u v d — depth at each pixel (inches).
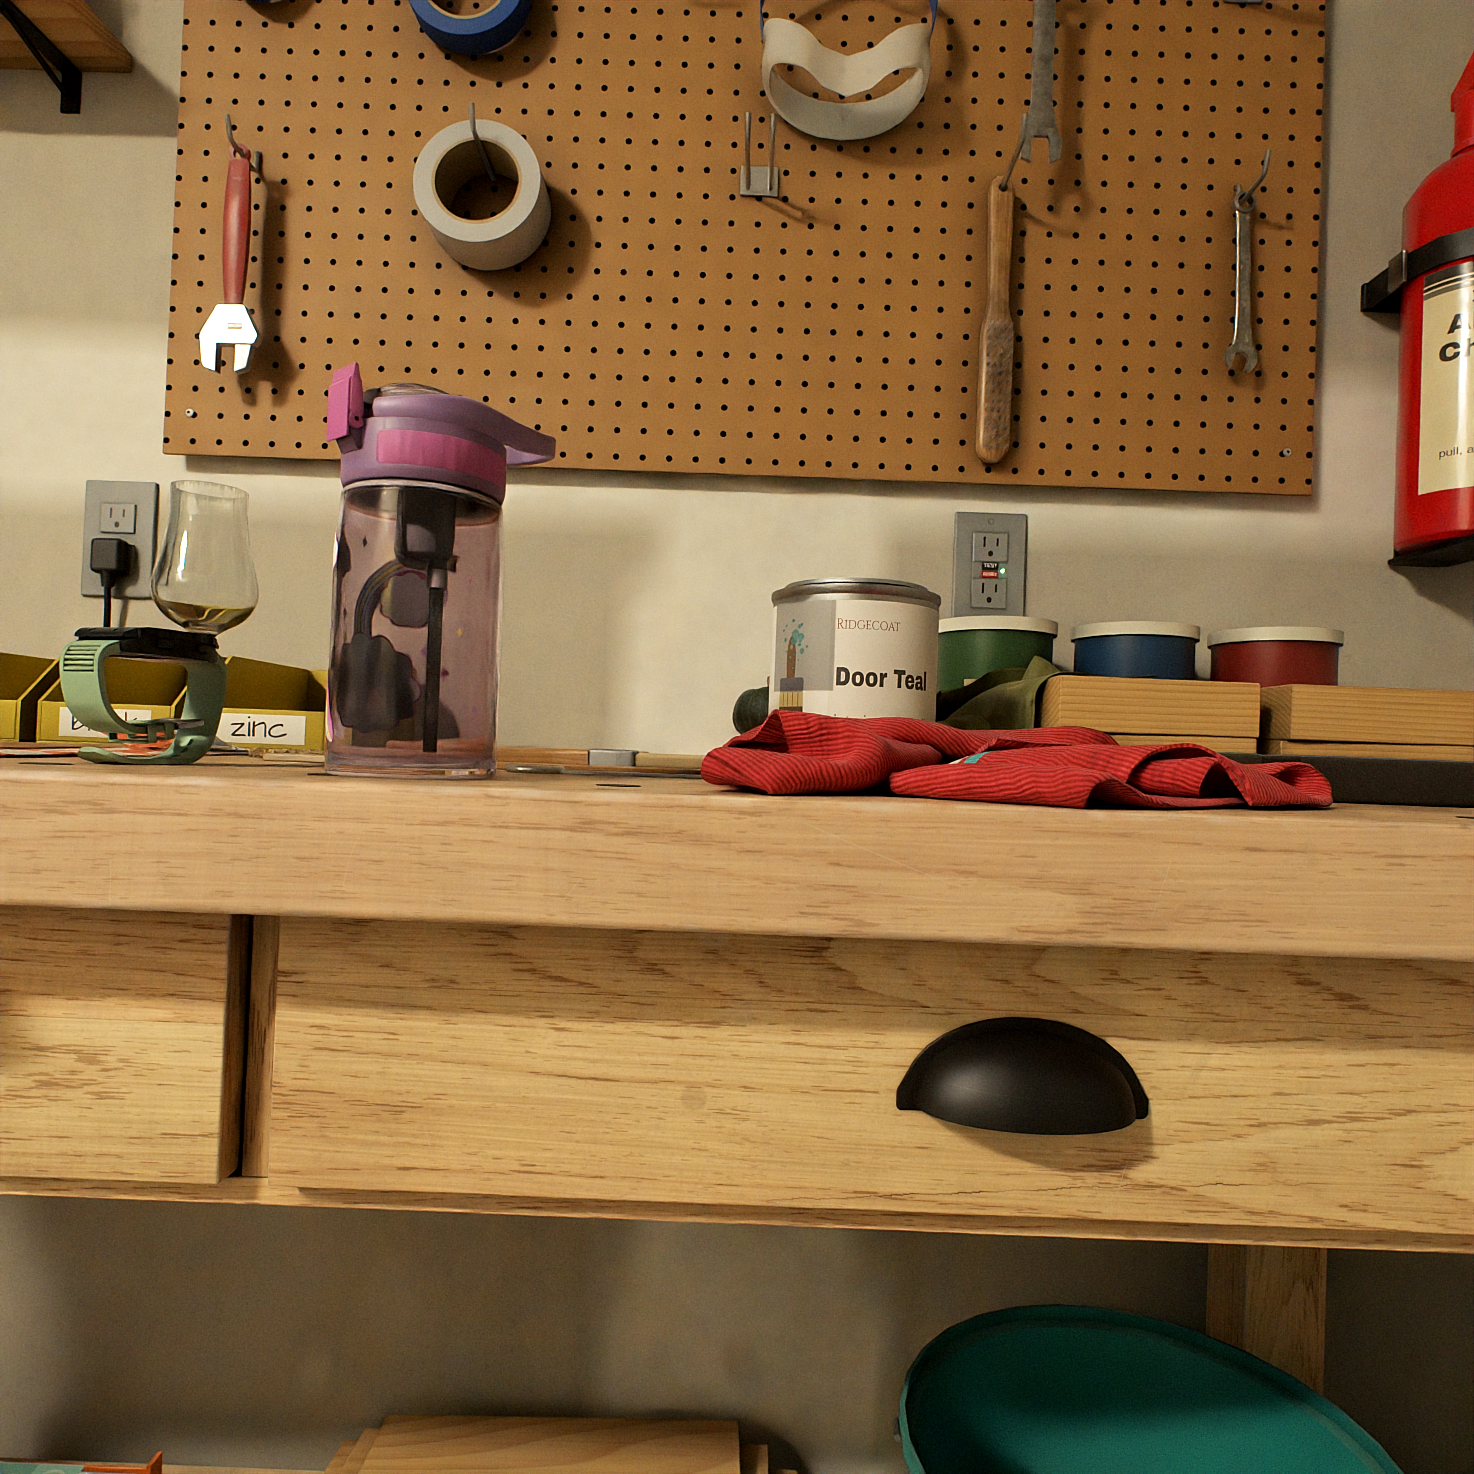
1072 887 13.86
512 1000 16.07
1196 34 36.98
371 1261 37.27
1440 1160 15.95
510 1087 16.05
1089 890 13.86
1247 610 37.50
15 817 13.95
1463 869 13.84
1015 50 37.01
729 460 36.81
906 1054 16.02
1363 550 37.52
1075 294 36.85
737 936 16.07
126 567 37.25
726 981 16.06
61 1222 37.35
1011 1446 28.12
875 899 13.87
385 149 37.07
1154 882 13.85
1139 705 26.15
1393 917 13.83
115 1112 16.08
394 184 37.05
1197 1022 16.01
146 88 38.06
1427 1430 36.96
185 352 36.98
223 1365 37.23
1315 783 18.47
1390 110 37.79
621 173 37.01
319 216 37.04
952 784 15.06
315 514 37.75
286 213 37.05
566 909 13.89
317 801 13.93
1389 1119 15.97
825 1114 16.02
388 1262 37.27
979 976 16.04
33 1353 37.28
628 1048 16.05
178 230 37.06
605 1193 16.01
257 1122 16.61
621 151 37.02
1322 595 37.50
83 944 16.12
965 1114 15.11
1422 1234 16.48
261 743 29.35
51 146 38.04
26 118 38.06
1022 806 14.18
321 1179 16.04
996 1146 15.99
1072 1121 14.95
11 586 37.76
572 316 36.93
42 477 37.81
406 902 13.90
